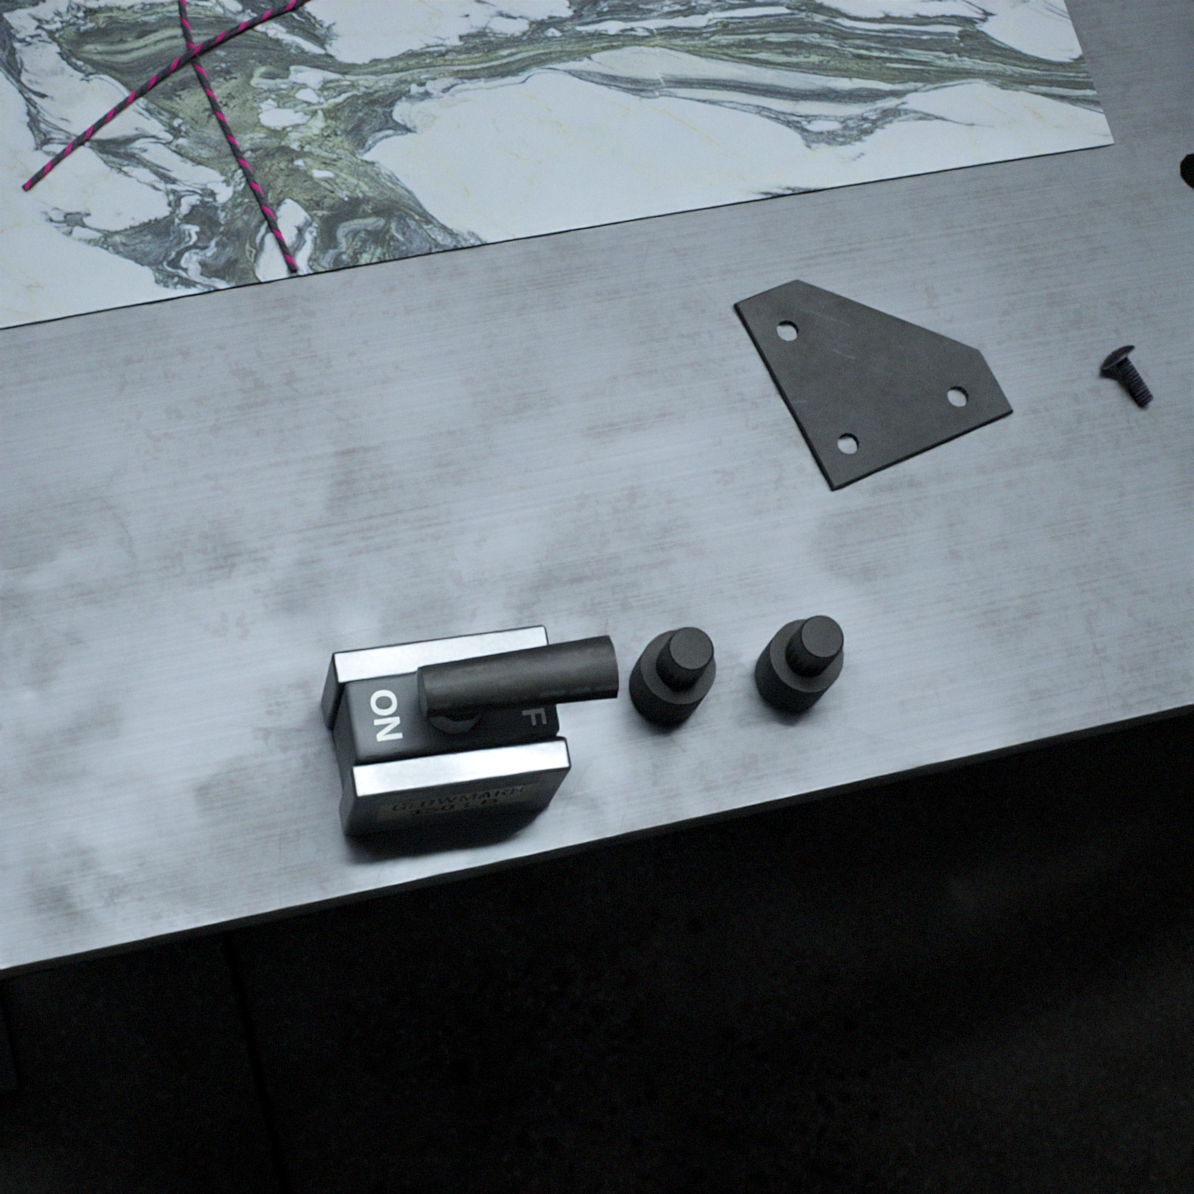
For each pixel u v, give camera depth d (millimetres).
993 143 963
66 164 898
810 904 1760
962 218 953
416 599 872
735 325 924
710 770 871
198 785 840
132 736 842
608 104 941
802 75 958
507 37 943
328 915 1703
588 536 889
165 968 1674
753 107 951
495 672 781
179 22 923
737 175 941
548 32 946
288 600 865
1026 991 1766
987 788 1807
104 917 822
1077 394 938
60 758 835
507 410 899
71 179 897
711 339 920
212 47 922
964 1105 1734
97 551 859
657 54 951
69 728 839
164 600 858
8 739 834
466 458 891
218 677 853
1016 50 978
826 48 964
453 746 804
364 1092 1671
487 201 921
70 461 867
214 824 837
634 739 870
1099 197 966
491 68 938
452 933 1713
